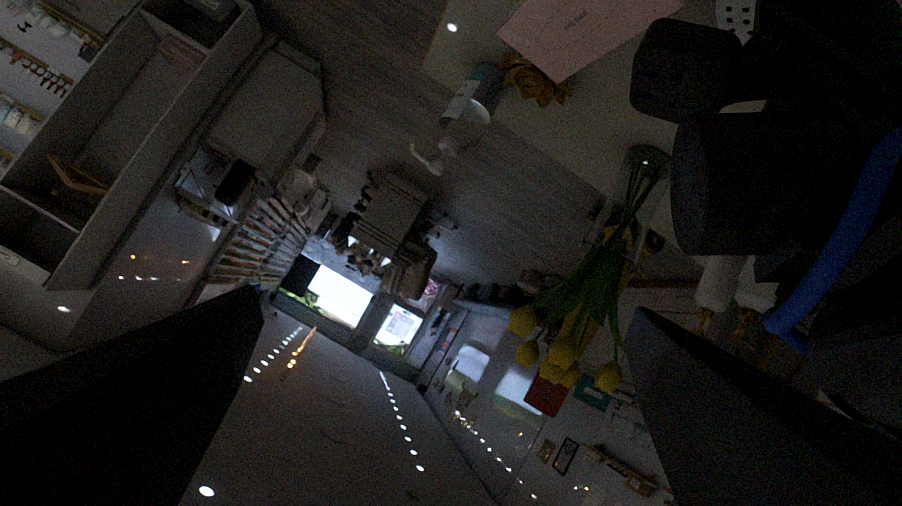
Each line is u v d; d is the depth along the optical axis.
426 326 10.300
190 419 0.064
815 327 0.175
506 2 0.550
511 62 0.644
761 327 2.693
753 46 0.242
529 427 4.760
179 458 0.062
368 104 3.172
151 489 0.057
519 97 0.740
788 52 0.186
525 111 0.771
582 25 0.433
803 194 0.147
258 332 0.086
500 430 5.303
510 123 0.836
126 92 2.519
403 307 10.186
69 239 2.374
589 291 0.652
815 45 0.178
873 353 0.135
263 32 2.775
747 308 0.686
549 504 3.722
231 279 5.194
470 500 4.103
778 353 2.546
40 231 2.335
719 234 0.162
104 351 0.053
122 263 2.548
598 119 0.681
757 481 0.050
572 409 4.262
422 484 3.862
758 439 0.051
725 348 2.601
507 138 2.591
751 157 0.151
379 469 3.664
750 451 0.052
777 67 0.194
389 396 7.148
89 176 2.194
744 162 0.152
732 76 0.190
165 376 0.058
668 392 0.070
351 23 2.256
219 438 2.588
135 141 2.514
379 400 6.427
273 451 2.863
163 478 0.059
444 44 0.706
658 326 0.075
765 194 0.150
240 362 0.078
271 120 2.795
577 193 2.770
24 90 2.363
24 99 2.359
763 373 0.059
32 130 2.292
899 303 0.126
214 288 4.564
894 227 0.126
